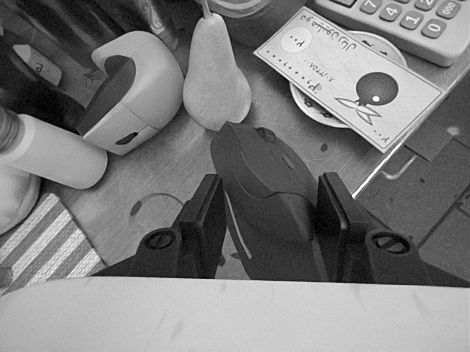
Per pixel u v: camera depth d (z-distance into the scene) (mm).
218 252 102
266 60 242
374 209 1012
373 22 235
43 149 213
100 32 284
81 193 281
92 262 250
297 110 247
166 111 252
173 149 268
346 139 228
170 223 246
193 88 205
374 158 218
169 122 279
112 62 239
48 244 269
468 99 1038
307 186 116
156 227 249
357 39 226
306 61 232
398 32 227
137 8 238
